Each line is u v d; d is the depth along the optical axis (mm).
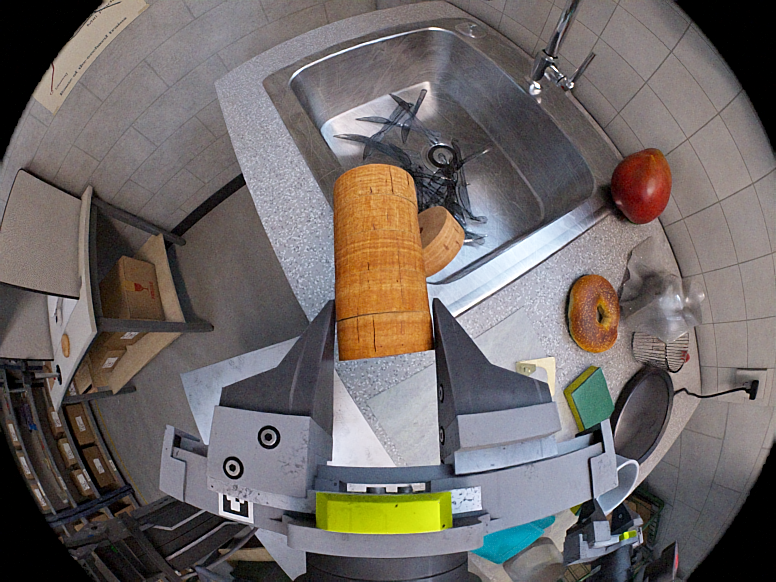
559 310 321
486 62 380
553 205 470
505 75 368
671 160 231
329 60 386
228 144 1001
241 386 91
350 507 56
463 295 325
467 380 95
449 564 51
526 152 463
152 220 1044
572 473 74
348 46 377
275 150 357
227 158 1077
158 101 540
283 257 340
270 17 508
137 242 1072
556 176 427
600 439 84
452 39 395
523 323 320
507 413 82
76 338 463
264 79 374
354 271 121
